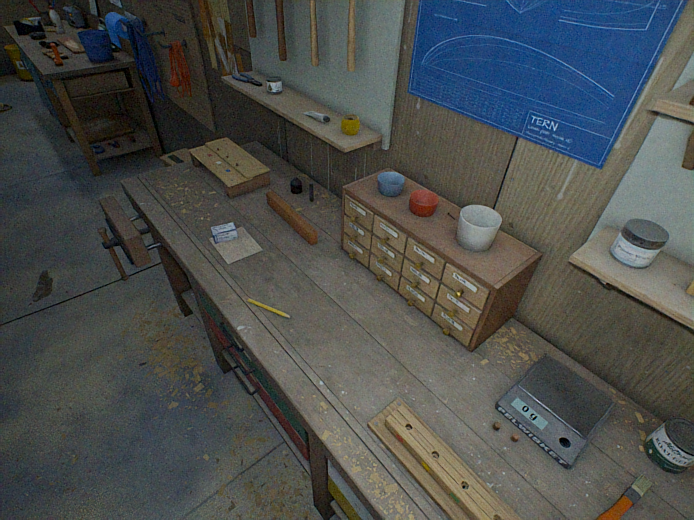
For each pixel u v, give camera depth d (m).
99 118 3.885
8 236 2.804
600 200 0.915
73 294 2.416
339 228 1.555
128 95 3.756
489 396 1.033
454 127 1.141
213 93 2.340
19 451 1.724
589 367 1.125
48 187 3.293
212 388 1.980
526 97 0.944
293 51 1.541
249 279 1.326
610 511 0.831
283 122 1.862
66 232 2.860
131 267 2.611
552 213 1.019
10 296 2.386
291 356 1.104
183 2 2.105
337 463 0.912
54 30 3.719
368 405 1.003
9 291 2.416
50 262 2.620
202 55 2.240
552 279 1.099
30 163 3.577
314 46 1.358
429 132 1.219
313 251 1.445
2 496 1.593
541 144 0.963
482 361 1.113
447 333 1.141
